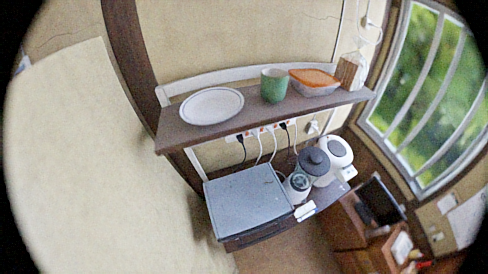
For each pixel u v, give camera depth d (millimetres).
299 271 990
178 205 484
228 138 556
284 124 597
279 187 581
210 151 689
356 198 944
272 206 524
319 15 353
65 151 81
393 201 568
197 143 288
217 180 607
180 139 277
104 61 180
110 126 210
